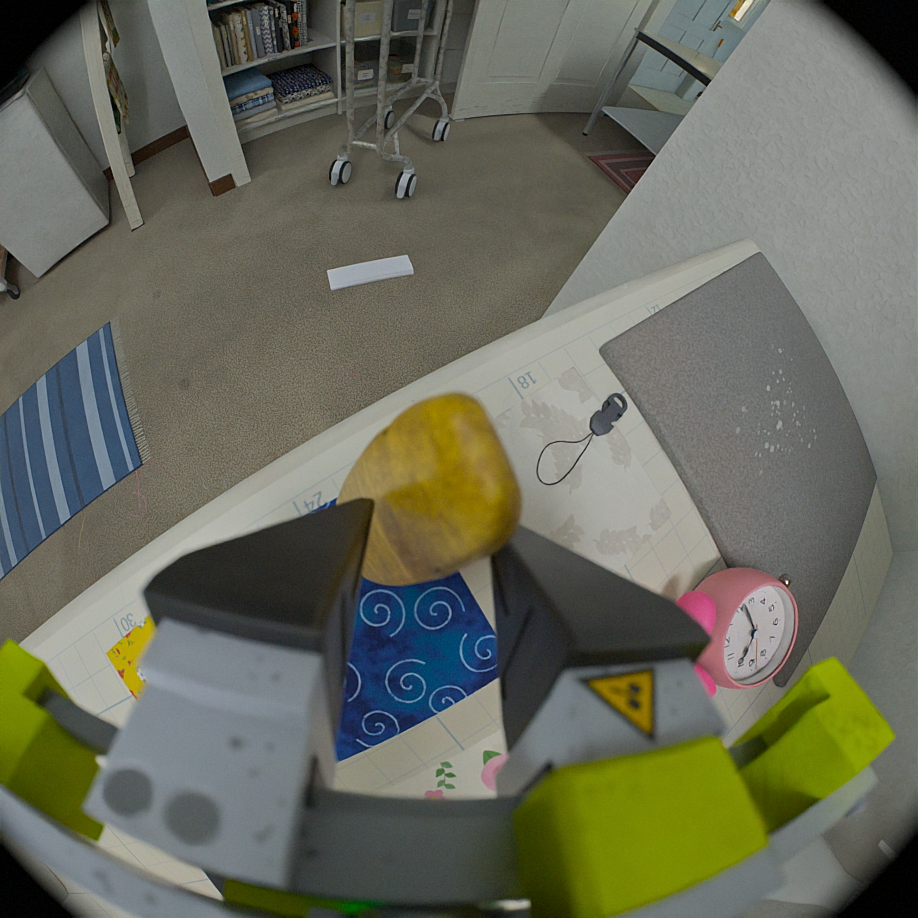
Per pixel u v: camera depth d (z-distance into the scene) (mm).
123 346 996
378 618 194
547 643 51
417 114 1451
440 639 198
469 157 1421
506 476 59
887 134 111
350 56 663
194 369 1036
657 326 253
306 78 1126
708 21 1280
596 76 1413
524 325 1265
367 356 1144
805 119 188
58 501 850
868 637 271
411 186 1234
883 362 269
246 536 59
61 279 972
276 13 679
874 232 201
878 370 281
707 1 1038
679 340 255
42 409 881
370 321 1169
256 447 1032
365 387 1124
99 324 987
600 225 1463
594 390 245
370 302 1182
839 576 255
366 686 185
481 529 61
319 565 54
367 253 1219
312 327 1131
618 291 271
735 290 289
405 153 1364
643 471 239
